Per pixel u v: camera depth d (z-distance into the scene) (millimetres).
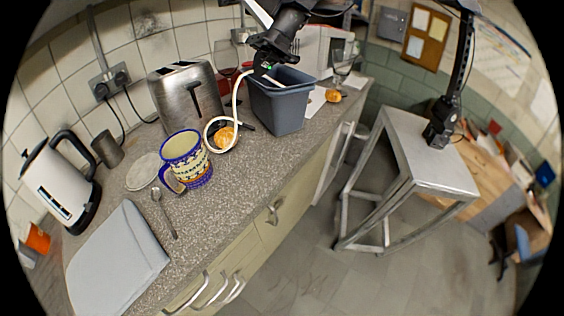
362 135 1286
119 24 215
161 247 195
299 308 720
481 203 689
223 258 349
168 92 251
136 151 365
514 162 406
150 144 386
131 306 113
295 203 686
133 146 383
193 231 227
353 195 1166
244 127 426
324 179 942
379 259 900
